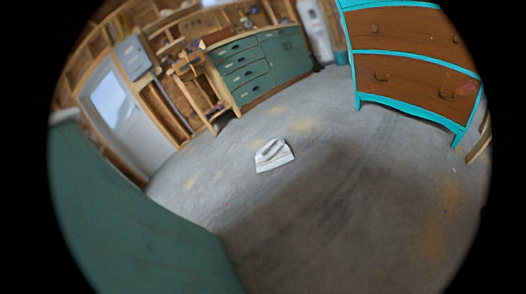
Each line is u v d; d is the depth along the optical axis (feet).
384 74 1.338
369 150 1.630
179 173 3.713
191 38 3.562
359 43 1.314
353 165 1.605
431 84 0.671
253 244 1.373
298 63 4.953
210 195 2.345
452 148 0.650
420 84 0.851
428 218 0.564
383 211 0.990
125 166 3.865
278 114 3.682
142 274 0.287
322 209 1.389
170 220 0.963
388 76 1.292
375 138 1.712
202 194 2.462
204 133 5.497
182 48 3.599
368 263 0.706
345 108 2.635
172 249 0.705
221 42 2.990
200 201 2.326
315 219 1.337
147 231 0.599
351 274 0.712
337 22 4.730
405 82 1.080
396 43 0.799
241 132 3.793
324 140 2.203
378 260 0.668
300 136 2.557
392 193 1.053
